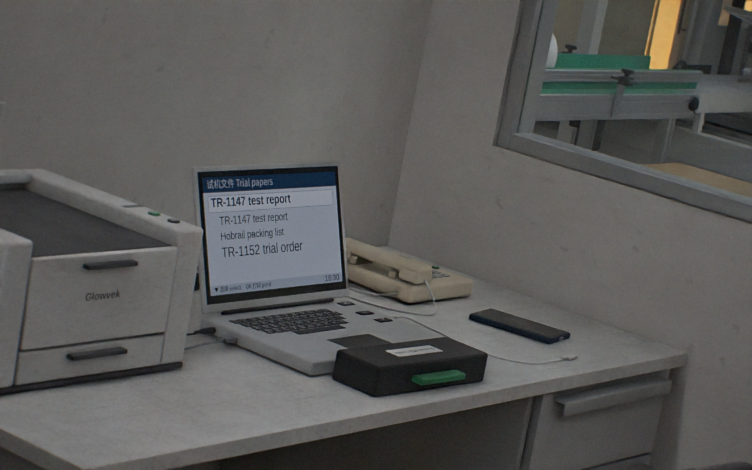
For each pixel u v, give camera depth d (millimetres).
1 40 3129
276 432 2766
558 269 3782
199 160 3542
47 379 2754
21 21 3149
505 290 3815
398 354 3072
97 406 2734
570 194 3755
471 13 3865
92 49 3278
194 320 3232
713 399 3599
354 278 3635
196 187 3162
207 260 3174
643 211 3662
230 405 2842
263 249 3274
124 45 3330
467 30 3874
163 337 2909
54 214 2941
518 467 3328
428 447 3429
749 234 3535
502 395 3175
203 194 3172
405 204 3992
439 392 3087
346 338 3198
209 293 3175
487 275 3882
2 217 2867
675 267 3629
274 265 3292
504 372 3261
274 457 3643
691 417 3629
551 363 3366
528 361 3352
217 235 3193
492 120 3852
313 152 3772
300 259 3342
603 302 3726
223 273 3200
